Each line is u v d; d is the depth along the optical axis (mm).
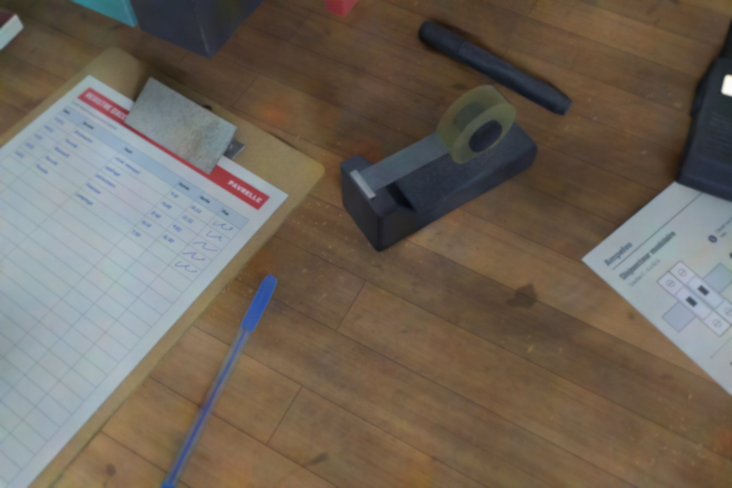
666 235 462
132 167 491
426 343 425
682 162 466
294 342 426
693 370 414
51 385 409
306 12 577
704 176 462
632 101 524
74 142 503
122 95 527
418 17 573
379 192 423
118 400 405
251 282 447
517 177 489
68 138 505
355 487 381
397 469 386
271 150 499
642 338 425
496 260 454
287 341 426
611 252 456
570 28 565
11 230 465
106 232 464
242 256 454
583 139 506
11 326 429
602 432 396
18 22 564
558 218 471
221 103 526
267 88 534
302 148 503
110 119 514
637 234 463
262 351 423
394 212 420
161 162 493
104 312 433
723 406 403
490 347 423
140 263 451
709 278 445
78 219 469
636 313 434
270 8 580
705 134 461
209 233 463
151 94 510
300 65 546
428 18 572
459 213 473
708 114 471
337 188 485
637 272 448
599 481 382
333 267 453
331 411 403
